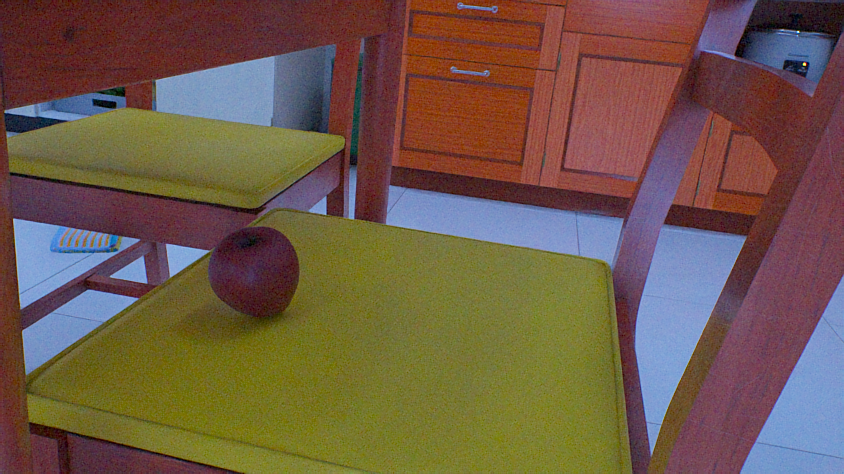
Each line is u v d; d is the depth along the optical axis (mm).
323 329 525
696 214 2391
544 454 412
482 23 2287
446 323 566
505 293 615
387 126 859
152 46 352
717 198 2299
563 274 672
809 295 305
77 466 442
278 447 402
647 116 2273
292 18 525
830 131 284
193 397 433
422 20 2321
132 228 898
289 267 513
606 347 552
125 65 332
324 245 694
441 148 2435
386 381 473
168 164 913
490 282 635
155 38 353
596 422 450
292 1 521
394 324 555
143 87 1244
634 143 2305
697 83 629
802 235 298
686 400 343
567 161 2364
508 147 2389
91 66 308
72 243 1757
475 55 2314
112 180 870
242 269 493
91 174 873
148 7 344
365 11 711
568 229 2274
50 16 279
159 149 984
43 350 1313
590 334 564
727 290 337
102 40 313
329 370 475
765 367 318
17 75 267
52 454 434
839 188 290
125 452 429
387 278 637
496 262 678
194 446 404
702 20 644
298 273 525
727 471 337
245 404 431
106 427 415
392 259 673
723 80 561
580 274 683
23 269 1633
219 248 510
